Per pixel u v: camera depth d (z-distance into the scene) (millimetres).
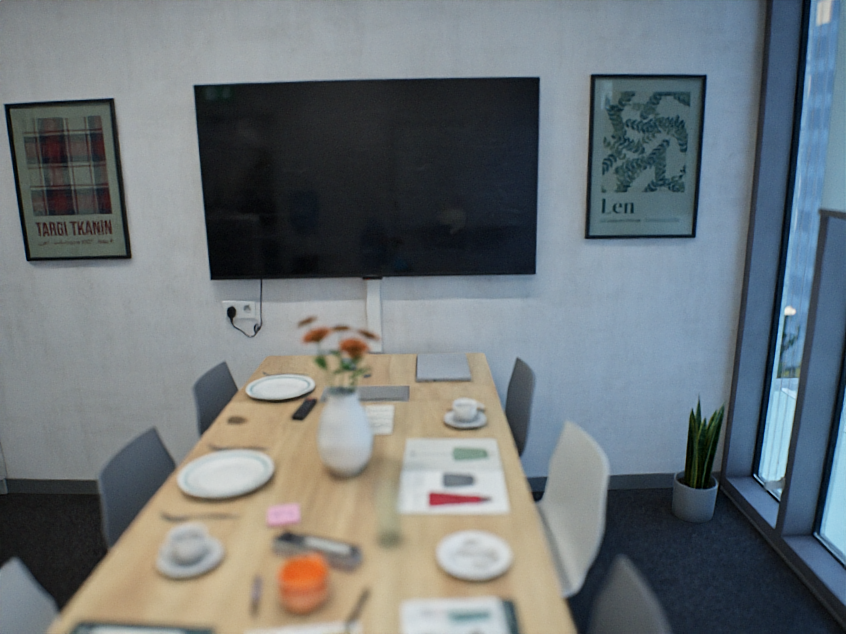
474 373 2530
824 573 2215
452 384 2409
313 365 2665
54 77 2559
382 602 1206
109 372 2883
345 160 2586
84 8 2492
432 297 2793
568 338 2839
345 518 1503
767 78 2505
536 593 1223
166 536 1430
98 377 2889
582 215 2703
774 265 2696
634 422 2940
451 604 1192
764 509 2659
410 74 2562
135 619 1156
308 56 2544
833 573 2212
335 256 2684
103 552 2558
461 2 2492
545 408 2923
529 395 2346
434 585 1254
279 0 2490
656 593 2265
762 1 2482
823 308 2220
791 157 2573
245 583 1265
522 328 2827
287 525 1475
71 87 2570
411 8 2498
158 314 2814
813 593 2217
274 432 1999
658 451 2978
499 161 2586
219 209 2635
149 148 2634
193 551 1296
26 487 3027
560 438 1927
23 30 2511
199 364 2872
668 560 2456
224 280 2775
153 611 1179
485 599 1209
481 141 2566
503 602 1195
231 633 1123
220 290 2786
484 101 2527
